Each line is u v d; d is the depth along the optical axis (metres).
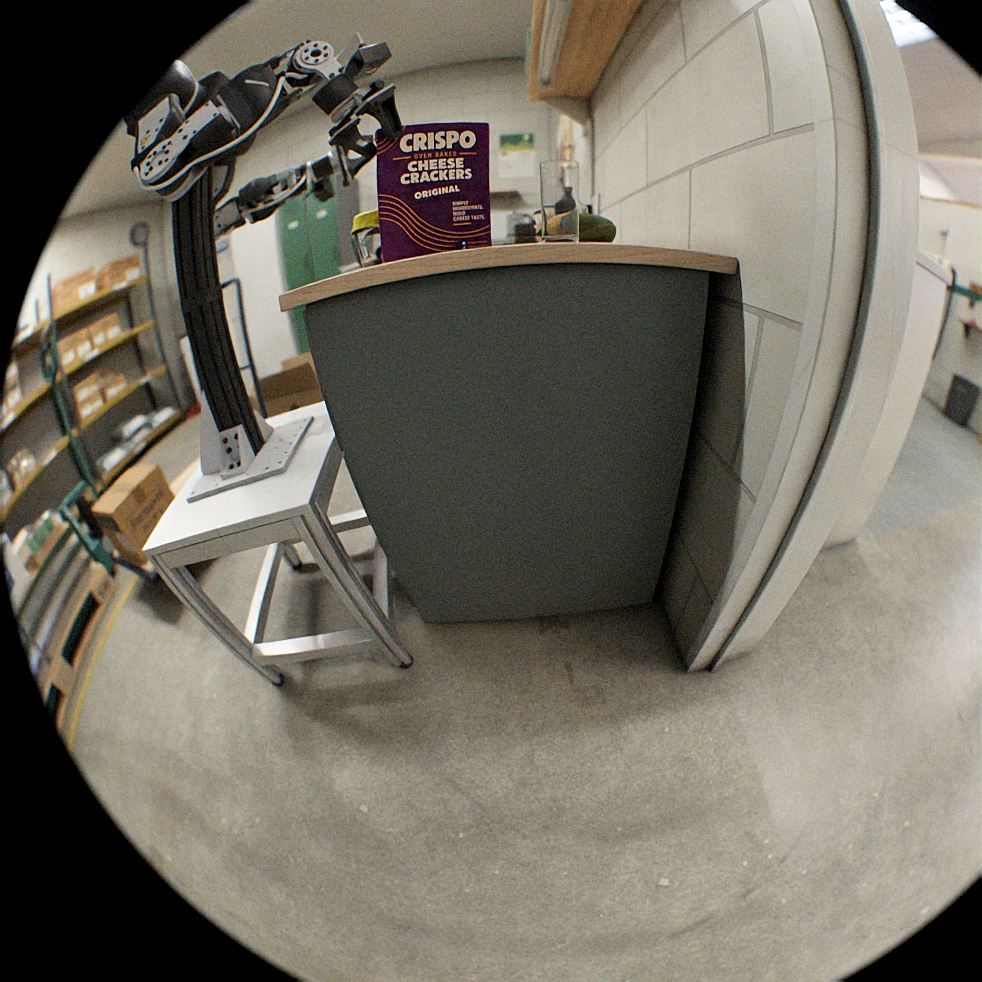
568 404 0.482
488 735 0.545
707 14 0.154
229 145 0.128
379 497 0.527
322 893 0.178
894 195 0.168
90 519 0.533
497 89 1.716
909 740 0.371
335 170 0.422
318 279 2.122
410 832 0.354
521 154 2.160
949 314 1.780
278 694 0.527
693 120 0.338
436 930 0.186
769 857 0.285
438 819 0.388
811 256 0.244
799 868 0.242
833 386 0.295
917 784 0.272
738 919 0.187
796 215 0.242
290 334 2.290
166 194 0.108
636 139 0.563
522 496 0.562
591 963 0.150
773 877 0.245
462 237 0.407
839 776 0.378
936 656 0.512
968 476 1.196
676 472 0.574
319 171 0.402
